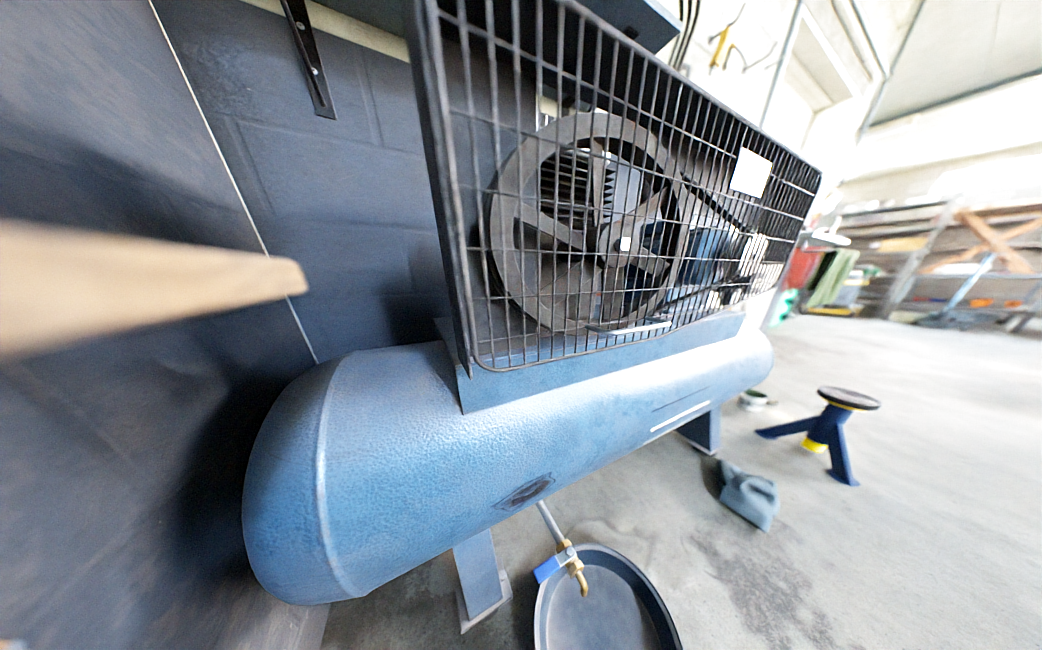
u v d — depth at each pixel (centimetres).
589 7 37.2
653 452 74.0
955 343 185.1
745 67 82.5
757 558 46.6
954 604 40.1
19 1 18.7
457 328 21.1
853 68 116.1
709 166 33.4
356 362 31.3
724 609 39.6
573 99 56.7
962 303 255.0
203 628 21.7
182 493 22.3
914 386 116.1
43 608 14.1
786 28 85.5
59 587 14.8
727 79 81.1
